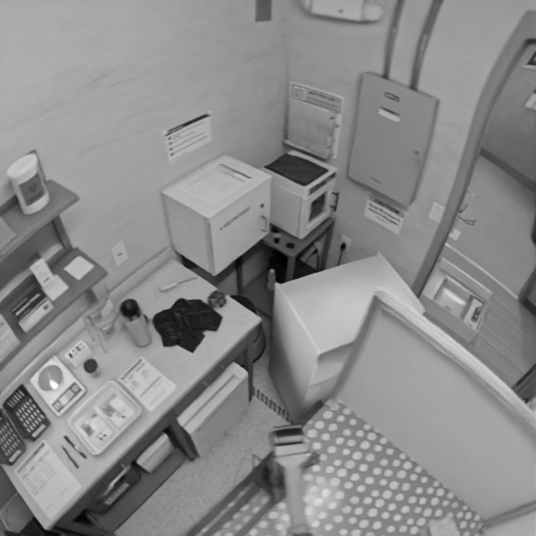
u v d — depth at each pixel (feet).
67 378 4.962
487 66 3.059
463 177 4.590
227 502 4.287
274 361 7.487
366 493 4.279
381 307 3.076
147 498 6.729
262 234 6.269
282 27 4.268
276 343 6.912
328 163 6.414
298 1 3.838
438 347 2.850
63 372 5.011
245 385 6.919
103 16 2.520
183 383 5.097
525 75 10.687
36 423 4.775
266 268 9.431
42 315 3.817
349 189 6.542
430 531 3.670
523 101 11.212
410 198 5.399
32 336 3.743
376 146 5.112
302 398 6.550
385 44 3.647
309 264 8.916
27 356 4.928
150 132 4.317
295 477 2.977
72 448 4.617
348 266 6.065
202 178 5.341
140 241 5.539
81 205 4.253
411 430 4.087
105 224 4.782
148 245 5.735
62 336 5.243
